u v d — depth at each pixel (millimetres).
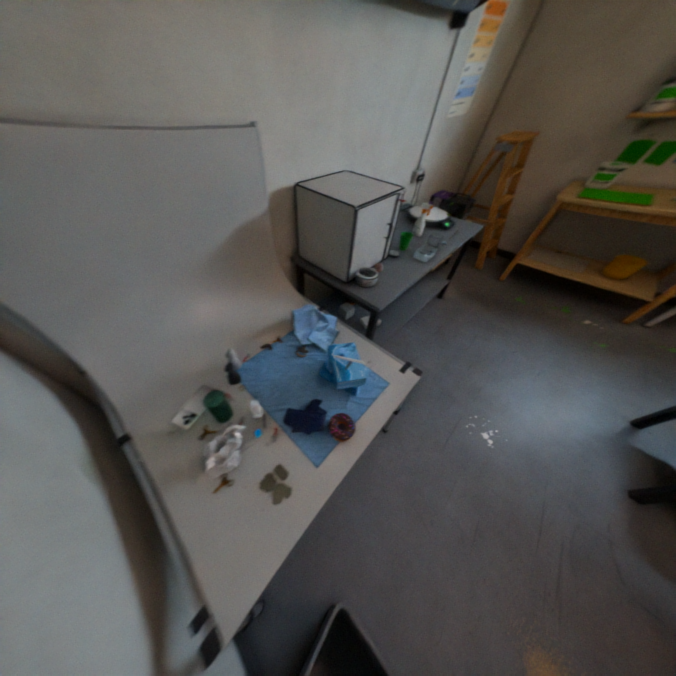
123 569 652
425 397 1760
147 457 801
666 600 1209
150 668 573
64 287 818
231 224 1092
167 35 789
